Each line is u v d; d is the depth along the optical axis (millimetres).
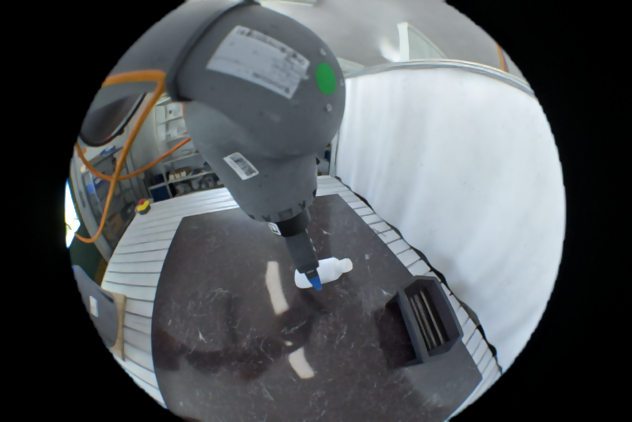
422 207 424
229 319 258
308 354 218
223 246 442
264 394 125
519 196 116
